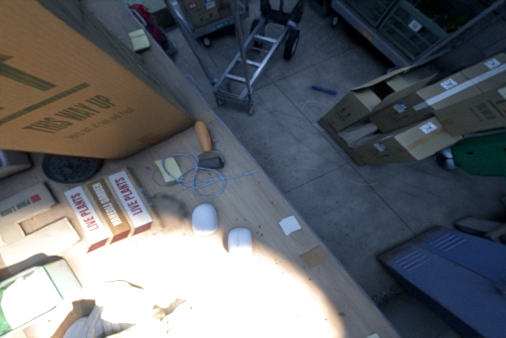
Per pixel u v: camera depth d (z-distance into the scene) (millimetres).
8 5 92
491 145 897
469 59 1161
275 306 278
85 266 292
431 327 841
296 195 1183
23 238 293
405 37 1070
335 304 277
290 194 1185
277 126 1273
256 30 1101
